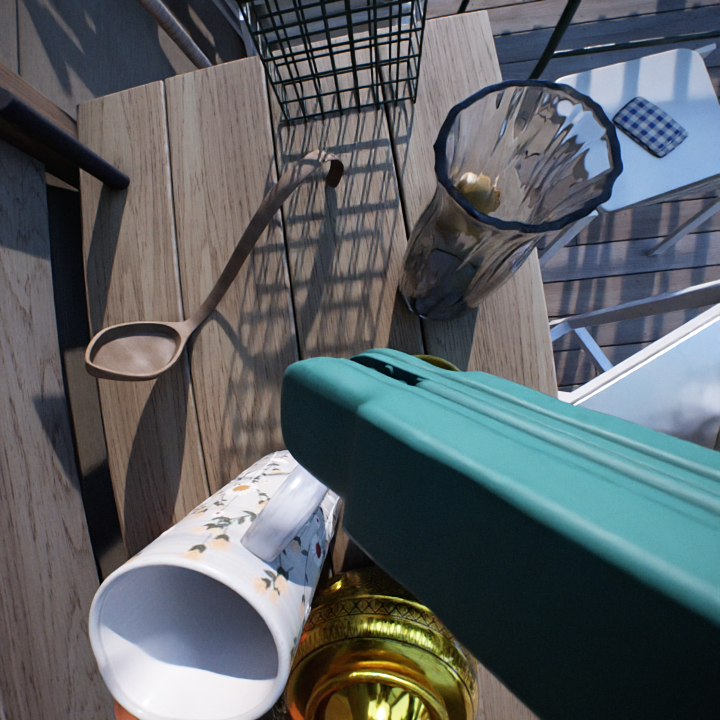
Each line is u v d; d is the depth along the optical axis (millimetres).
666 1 1062
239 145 330
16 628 266
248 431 334
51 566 307
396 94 291
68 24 430
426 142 308
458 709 197
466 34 301
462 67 302
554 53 778
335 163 297
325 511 243
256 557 151
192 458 342
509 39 1132
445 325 310
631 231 1100
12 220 315
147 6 394
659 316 1095
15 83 288
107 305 351
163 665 162
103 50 490
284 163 325
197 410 341
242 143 330
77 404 403
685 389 387
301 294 325
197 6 870
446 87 305
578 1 634
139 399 348
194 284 338
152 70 624
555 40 731
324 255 322
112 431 353
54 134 257
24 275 323
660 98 705
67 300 406
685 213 1076
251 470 266
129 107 345
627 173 719
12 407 297
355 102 315
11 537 277
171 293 341
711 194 1063
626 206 673
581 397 411
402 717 183
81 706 305
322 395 58
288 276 330
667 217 1084
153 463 348
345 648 207
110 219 349
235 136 331
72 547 333
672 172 707
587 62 1102
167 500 347
